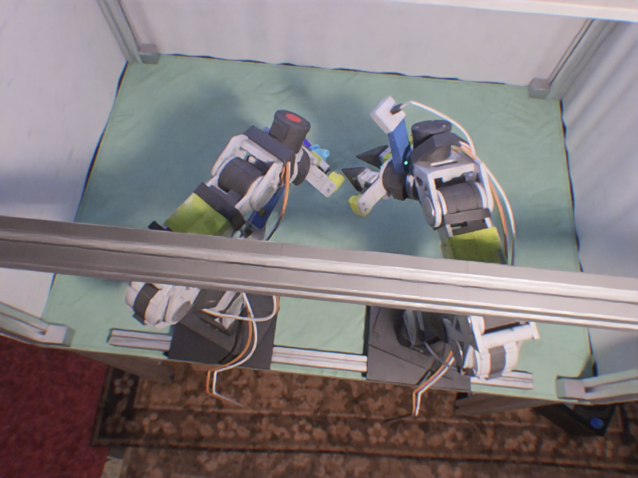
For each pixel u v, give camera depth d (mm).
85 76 1083
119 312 1010
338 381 1769
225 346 940
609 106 1019
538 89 1221
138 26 1222
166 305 633
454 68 1245
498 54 1184
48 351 1798
